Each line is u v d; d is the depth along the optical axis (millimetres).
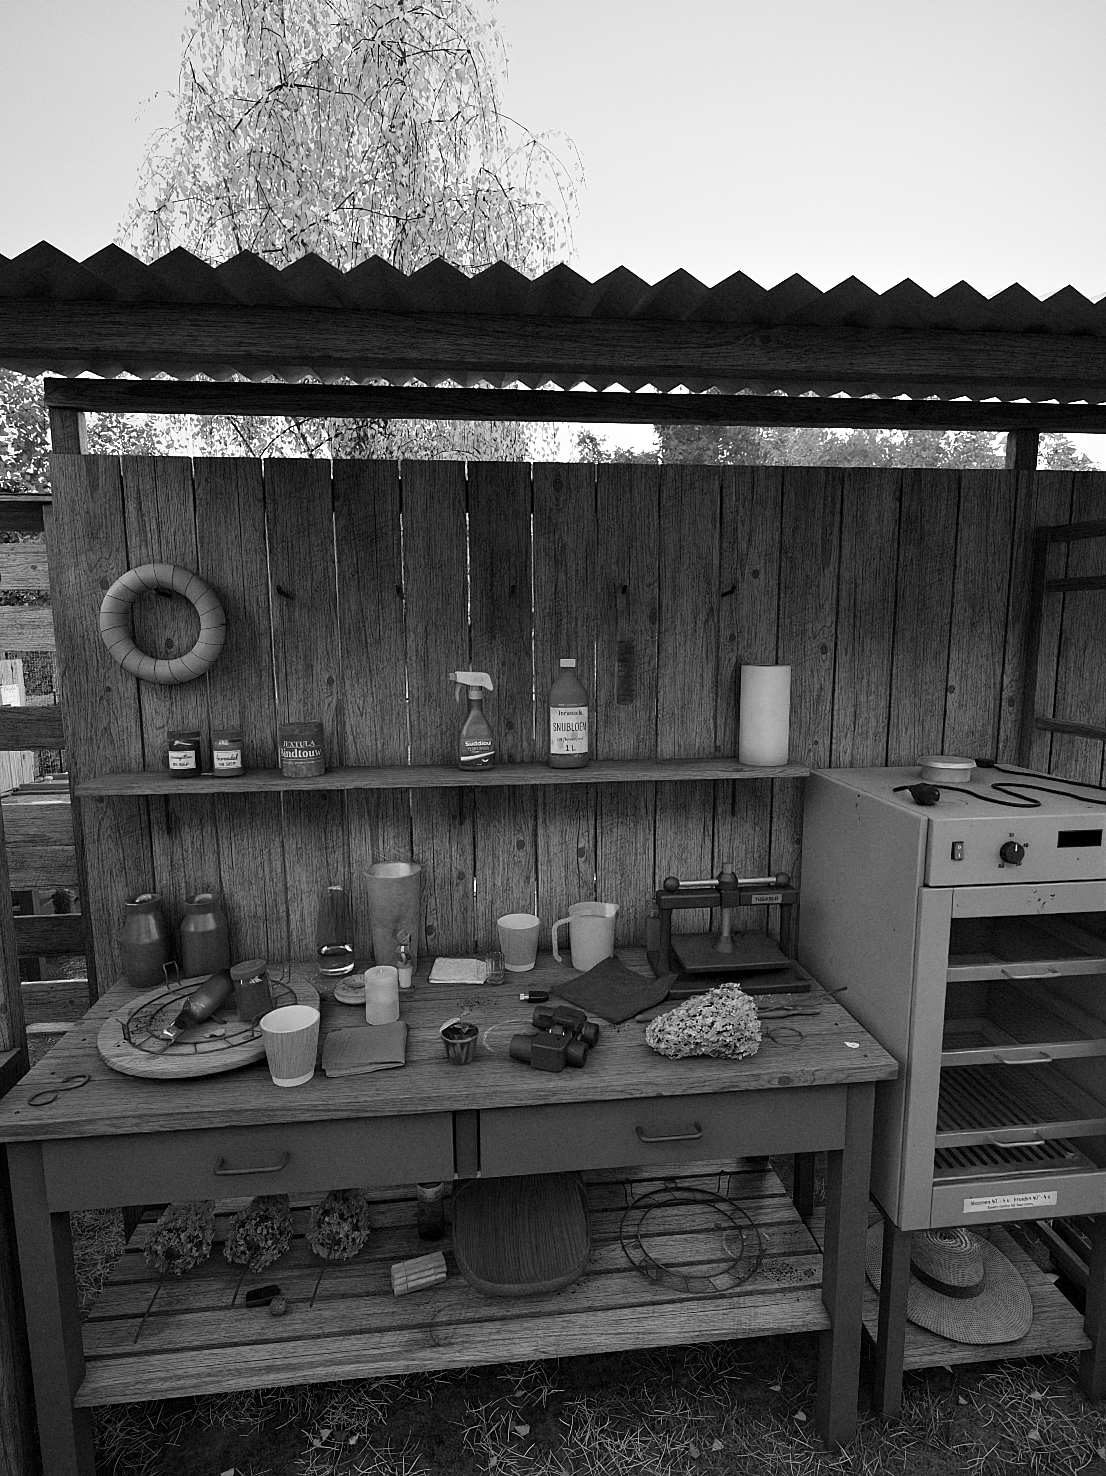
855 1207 1553
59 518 1735
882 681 1995
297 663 1834
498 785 1926
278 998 1655
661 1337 1561
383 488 1800
